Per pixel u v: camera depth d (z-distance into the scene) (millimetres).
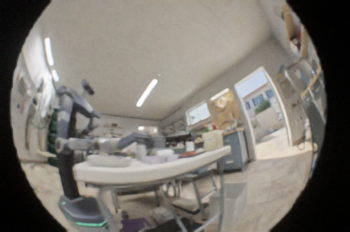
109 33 1181
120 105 3591
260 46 1434
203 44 1683
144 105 3849
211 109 2849
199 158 294
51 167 807
